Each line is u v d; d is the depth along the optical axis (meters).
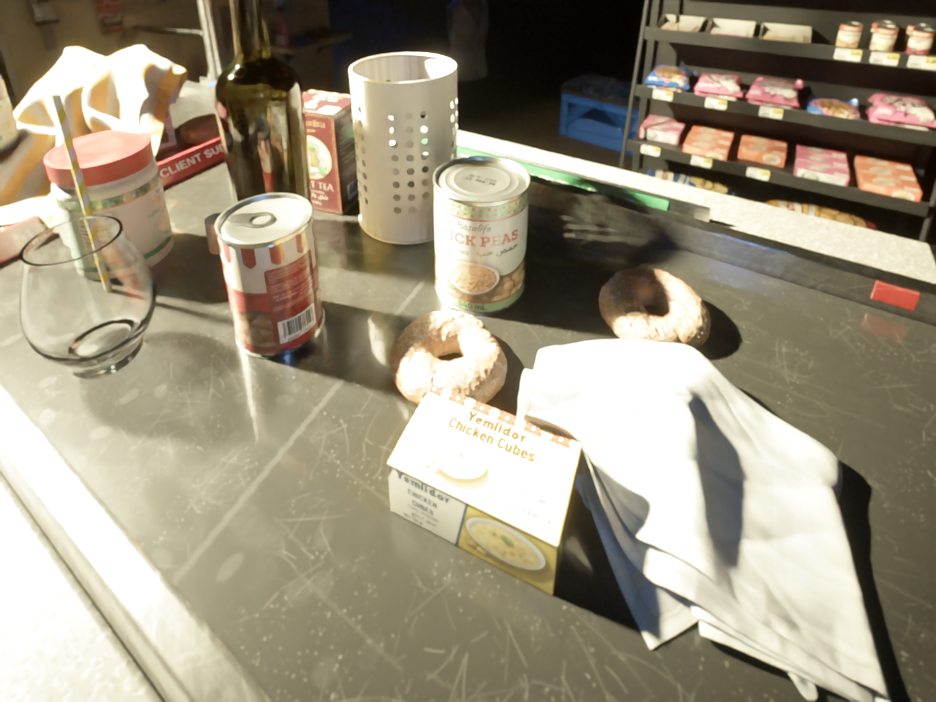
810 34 1.674
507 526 0.268
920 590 0.271
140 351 0.427
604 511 0.297
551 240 0.565
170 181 0.692
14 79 2.001
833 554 0.279
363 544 0.294
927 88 1.630
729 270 0.514
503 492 0.280
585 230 0.581
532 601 0.269
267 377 0.401
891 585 0.273
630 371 0.377
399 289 0.494
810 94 1.807
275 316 0.406
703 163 1.794
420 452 0.301
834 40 1.725
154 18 2.409
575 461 0.296
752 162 1.814
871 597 0.269
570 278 0.506
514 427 0.316
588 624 0.260
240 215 0.422
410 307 0.471
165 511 0.312
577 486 0.310
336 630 0.259
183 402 0.381
